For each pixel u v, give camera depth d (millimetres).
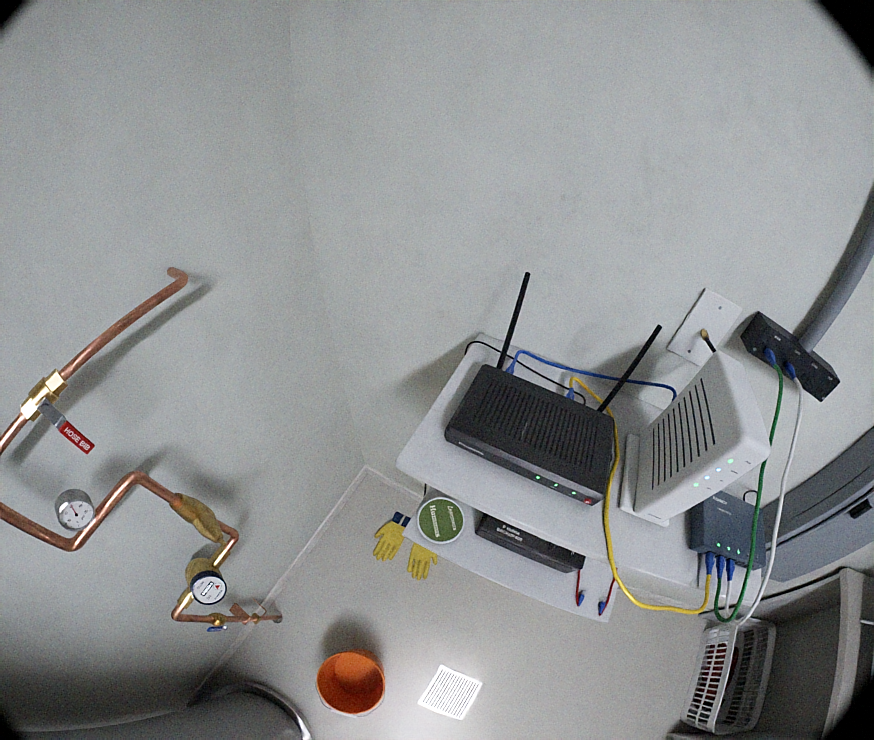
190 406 465
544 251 383
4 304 125
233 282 463
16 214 105
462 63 252
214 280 425
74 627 206
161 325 364
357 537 1250
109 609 304
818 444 238
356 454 1286
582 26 159
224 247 416
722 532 243
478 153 333
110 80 122
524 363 489
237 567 732
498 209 376
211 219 370
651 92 177
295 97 368
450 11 201
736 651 586
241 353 543
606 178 275
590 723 599
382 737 627
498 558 657
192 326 419
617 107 211
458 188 382
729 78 108
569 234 348
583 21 154
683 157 205
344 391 988
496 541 663
